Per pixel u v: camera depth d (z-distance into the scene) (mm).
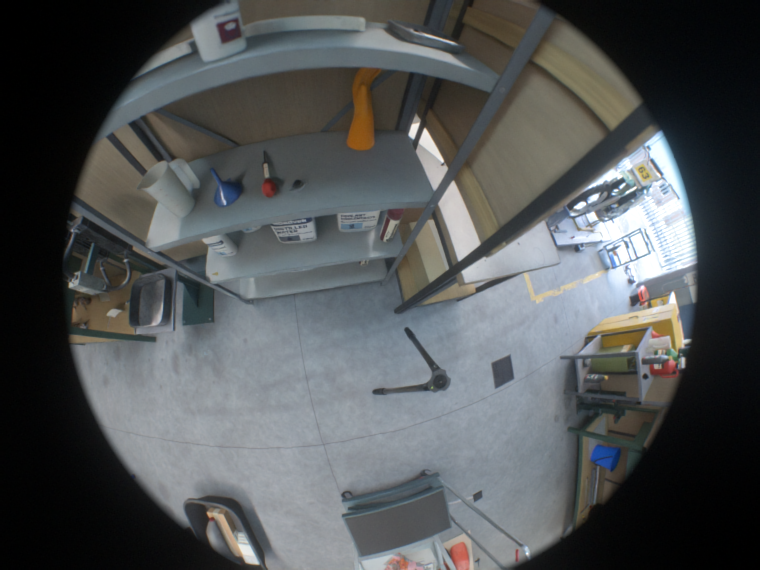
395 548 645
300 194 538
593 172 170
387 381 1298
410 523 731
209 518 631
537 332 1589
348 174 583
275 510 824
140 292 741
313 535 788
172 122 365
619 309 2002
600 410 1107
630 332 1130
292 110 532
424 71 215
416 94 540
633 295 2089
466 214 672
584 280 1949
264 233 901
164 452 758
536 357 1512
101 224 229
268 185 485
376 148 639
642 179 946
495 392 1368
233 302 1277
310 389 1203
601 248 2309
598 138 149
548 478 1121
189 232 450
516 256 659
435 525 733
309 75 426
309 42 166
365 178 587
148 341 952
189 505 571
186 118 382
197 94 333
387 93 545
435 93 482
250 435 1011
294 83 437
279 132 602
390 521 727
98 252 411
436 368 879
